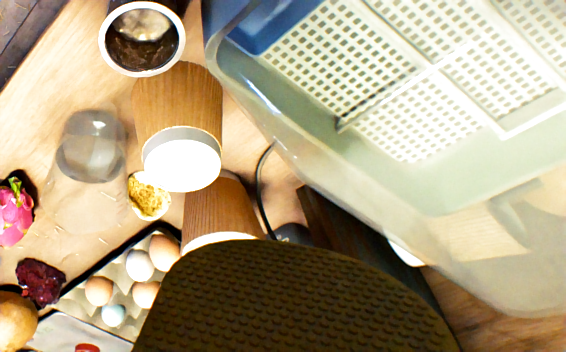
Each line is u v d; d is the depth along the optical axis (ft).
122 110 1.760
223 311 0.529
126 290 2.364
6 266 2.566
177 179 1.463
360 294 0.544
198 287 0.570
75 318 2.760
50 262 2.494
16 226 1.952
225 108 1.704
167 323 0.517
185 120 1.396
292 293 0.549
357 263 0.599
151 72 1.401
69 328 2.844
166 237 2.108
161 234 2.131
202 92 1.495
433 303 1.888
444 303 1.897
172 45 1.408
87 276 2.546
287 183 1.922
